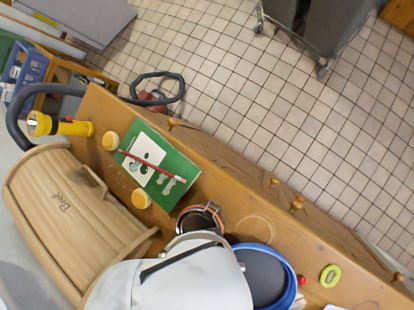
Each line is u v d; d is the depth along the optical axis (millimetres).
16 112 455
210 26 1230
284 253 328
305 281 302
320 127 1039
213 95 1243
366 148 949
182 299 101
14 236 420
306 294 313
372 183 940
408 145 851
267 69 1124
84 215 351
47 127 339
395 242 879
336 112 1003
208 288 105
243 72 1174
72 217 341
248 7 1136
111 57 1520
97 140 463
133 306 104
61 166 413
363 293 274
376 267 445
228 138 1222
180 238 193
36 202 345
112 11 1253
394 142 884
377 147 925
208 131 1262
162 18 1349
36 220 332
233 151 1051
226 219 363
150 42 1387
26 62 790
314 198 1063
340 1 488
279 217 331
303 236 317
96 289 113
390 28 831
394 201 889
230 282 110
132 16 1403
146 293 109
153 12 1375
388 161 902
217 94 1234
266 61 1123
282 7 777
